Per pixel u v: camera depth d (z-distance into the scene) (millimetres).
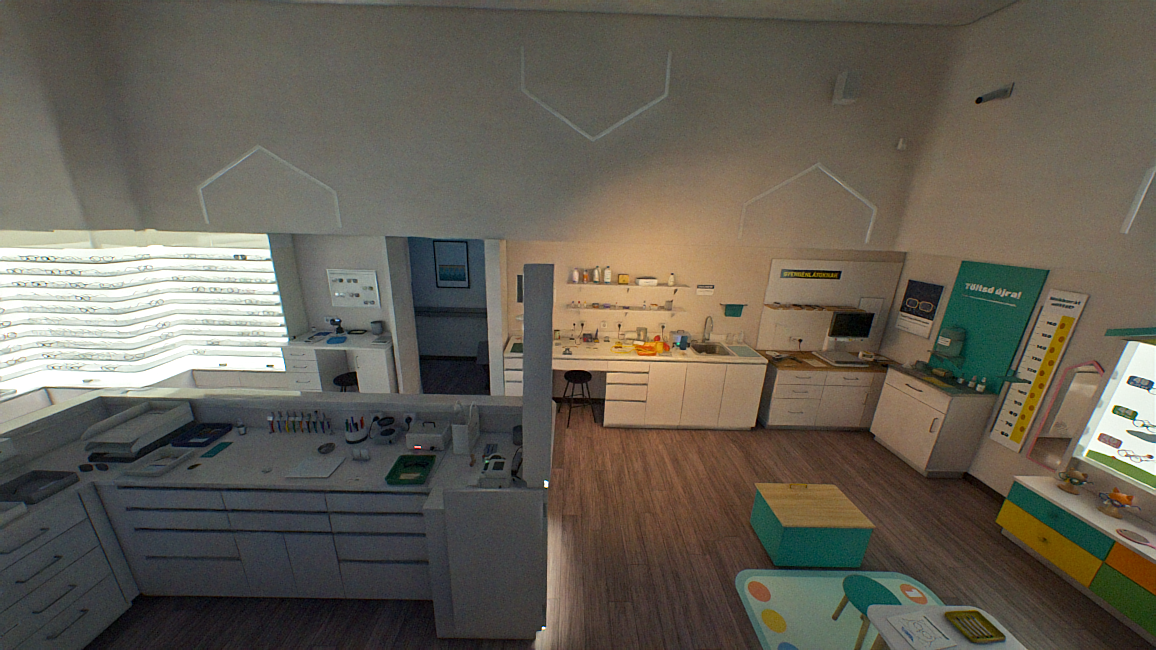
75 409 2193
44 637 1743
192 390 2405
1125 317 2476
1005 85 2856
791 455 3721
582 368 3842
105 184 3280
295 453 2148
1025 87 2739
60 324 3469
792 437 4034
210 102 3321
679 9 3042
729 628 2125
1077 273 2716
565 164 3483
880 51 3227
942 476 3452
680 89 3306
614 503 3028
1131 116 2214
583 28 3169
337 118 3363
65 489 1829
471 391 4856
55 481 1873
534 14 3139
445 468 2060
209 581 2095
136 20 3140
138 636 1999
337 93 3305
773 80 3289
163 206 3578
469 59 3233
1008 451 3110
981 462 3309
